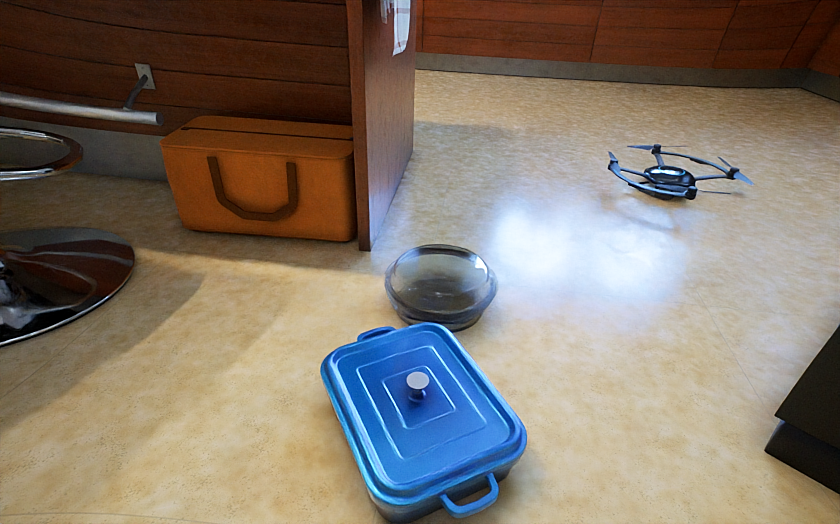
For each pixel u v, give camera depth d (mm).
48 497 669
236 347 902
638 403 831
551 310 1031
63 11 1245
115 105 1357
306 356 889
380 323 973
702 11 2518
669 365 910
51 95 1367
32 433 746
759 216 1437
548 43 2671
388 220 1334
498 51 2722
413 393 721
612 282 1127
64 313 941
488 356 907
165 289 1038
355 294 1049
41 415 771
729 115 2291
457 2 2617
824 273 1194
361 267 1136
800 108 2384
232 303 1008
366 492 678
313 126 1253
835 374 659
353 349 800
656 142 1950
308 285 1069
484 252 1215
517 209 1420
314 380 842
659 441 770
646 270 1175
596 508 674
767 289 1129
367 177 1084
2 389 813
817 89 2586
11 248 1019
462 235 1282
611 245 1267
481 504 609
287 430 757
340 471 703
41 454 718
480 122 2091
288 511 653
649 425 794
